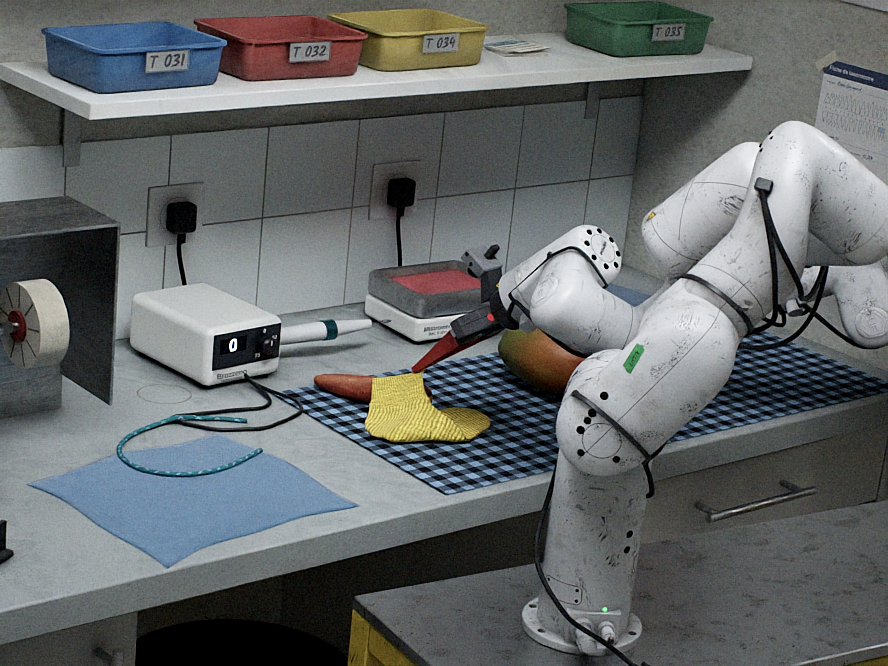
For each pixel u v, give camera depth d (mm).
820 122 2831
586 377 1952
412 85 2516
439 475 2295
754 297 1913
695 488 2558
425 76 2548
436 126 2849
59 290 2332
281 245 2745
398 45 2539
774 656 2081
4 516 2087
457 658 2013
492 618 2103
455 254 2955
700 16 2878
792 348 2852
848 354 2856
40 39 2420
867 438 2761
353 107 2754
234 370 2495
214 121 2618
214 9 2561
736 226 1923
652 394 1879
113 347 2265
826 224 1940
